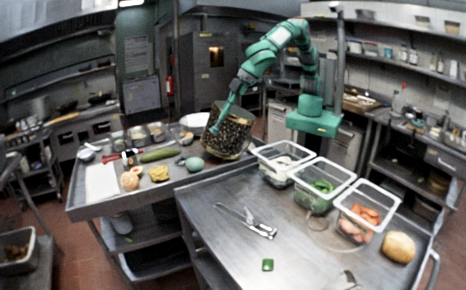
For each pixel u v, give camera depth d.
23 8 0.887
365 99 1.755
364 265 0.366
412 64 1.319
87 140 2.072
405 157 1.532
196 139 1.106
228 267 0.419
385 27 1.536
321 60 1.233
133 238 0.847
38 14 1.043
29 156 1.578
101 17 2.135
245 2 2.928
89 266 1.068
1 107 1.502
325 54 2.202
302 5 2.415
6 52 1.329
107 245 0.771
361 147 1.662
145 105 4.840
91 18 2.040
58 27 1.761
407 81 1.530
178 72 3.777
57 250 1.087
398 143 1.801
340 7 0.918
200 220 0.565
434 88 1.247
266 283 0.373
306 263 0.413
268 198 0.654
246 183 0.733
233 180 0.750
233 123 0.798
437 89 1.214
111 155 0.896
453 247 0.870
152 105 4.943
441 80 1.146
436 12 0.921
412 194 1.457
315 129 1.128
